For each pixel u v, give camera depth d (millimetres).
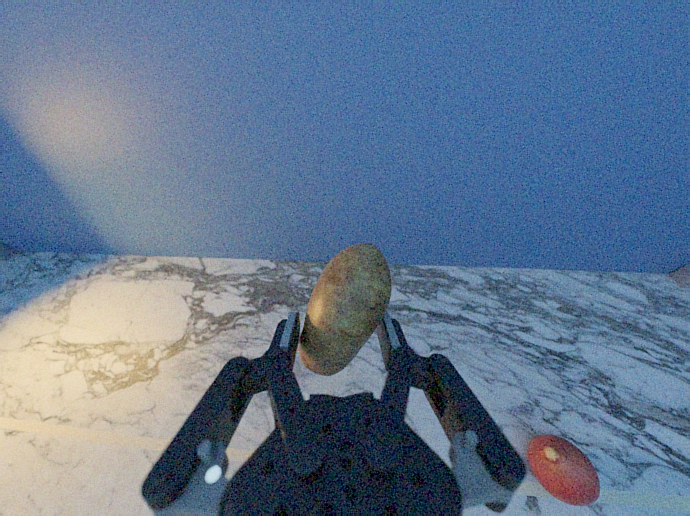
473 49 242
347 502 73
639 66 240
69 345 486
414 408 379
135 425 389
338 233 492
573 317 454
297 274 563
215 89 295
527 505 303
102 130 352
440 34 236
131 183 433
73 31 259
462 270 539
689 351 402
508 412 367
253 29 245
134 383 431
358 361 430
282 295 529
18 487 346
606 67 243
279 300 521
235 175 398
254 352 453
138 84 297
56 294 573
